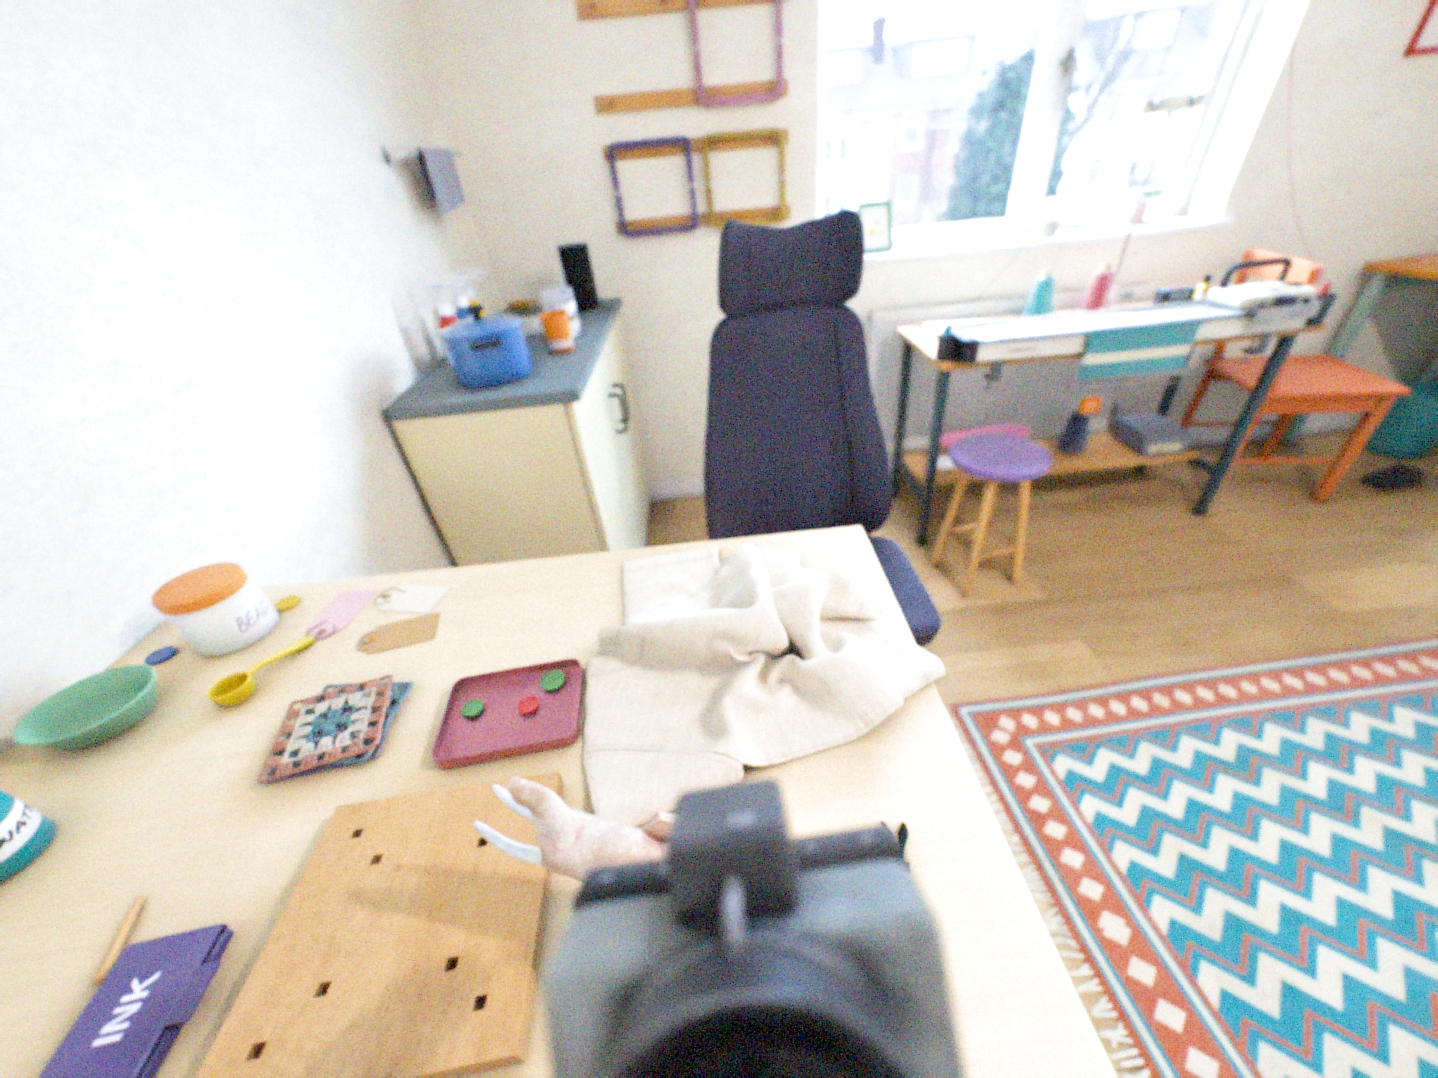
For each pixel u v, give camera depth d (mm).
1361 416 2631
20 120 671
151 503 752
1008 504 2373
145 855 482
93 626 674
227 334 895
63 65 724
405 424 1274
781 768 500
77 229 711
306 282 1082
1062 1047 337
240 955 413
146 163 807
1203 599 1830
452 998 362
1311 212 2126
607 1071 99
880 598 672
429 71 1716
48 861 487
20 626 612
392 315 1363
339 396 1139
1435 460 2393
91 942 431
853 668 531
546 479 1380
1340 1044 965
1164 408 2322
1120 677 1603
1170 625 1749
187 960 398
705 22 1693
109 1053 362
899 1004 127
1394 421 2393
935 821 450
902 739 514
